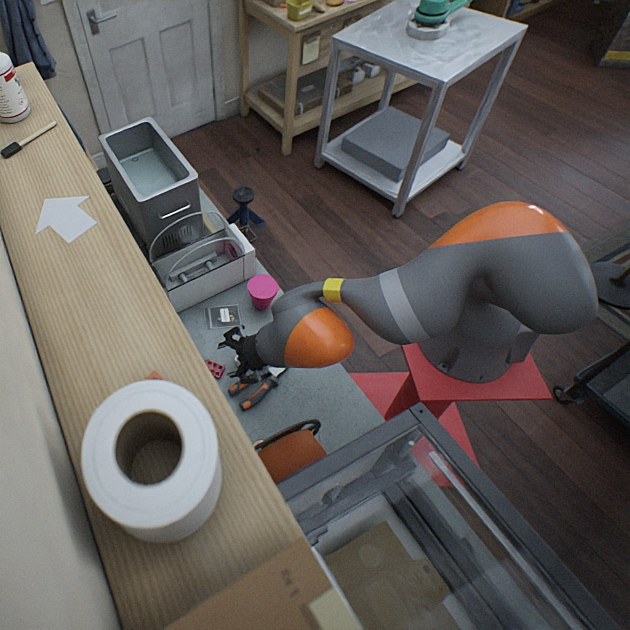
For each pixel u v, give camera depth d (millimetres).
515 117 3002
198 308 1407
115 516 490
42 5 2425
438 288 808
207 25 2899
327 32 2554
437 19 2123
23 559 334
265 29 3096
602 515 1650
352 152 2753
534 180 2652
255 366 1093
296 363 955
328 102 2579
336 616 436
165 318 755
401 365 2090
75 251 876
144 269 825
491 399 1287
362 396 1174
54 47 2592
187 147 3284
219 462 551
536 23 3638
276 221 2733
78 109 2903
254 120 3370
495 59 3421
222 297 1419
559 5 3752
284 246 2608
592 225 2410
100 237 890
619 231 2365
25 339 704
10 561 312
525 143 2844
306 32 2494
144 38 2782
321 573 459
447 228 2527
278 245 2618
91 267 846
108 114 3018
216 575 530
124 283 812
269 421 1167
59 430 657
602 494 1688
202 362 697
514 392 1288
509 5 3567
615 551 1583
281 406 1186
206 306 1407
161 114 3194
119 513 491
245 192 2508
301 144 3132
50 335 766
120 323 761
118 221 910
